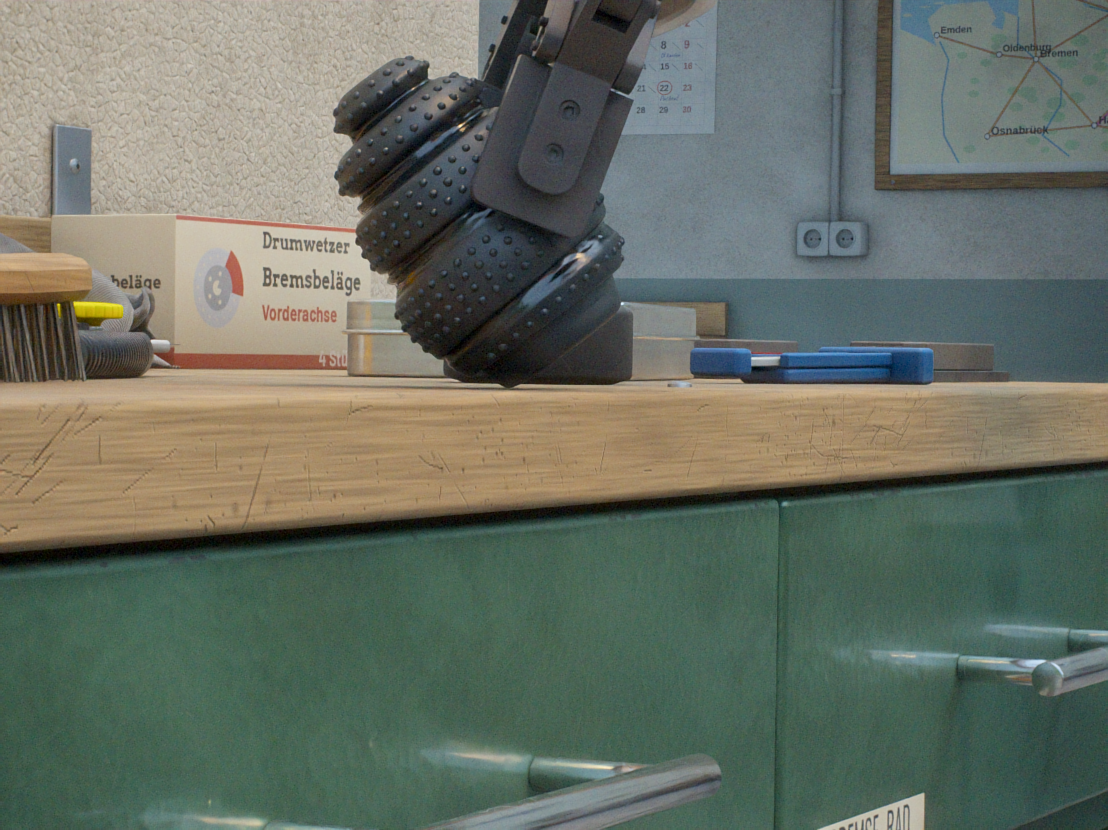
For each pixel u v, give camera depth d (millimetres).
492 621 772
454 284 810
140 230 1394
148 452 628
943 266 6164
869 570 1005
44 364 828
